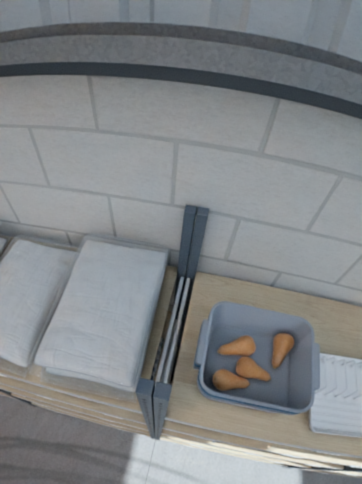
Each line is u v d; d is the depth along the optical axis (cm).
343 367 96.3
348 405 90.0
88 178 88.2
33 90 64.9
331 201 74.8
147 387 60.3
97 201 96.6
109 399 90.9
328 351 99.6
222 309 90.2
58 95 65.4
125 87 61.0
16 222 117.1
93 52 45.7
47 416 249.5
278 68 42.0
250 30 48.4
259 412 89.5
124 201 94.0
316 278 104.8
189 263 106.7
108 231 109.6
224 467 232.5
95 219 105.0
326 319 105.7
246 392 87.4
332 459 117.5
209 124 65.1
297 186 73.9
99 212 101.2
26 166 88.5
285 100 55.7
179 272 113.2
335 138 59.6
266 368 91.1
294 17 43.5
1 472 225.4
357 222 78.2
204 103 60.8
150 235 106.3
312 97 53.1
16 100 68.0
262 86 54.1
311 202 77.1
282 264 102.9
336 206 75.8
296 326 88.5
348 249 88.3
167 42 42.3
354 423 87.2
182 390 92.7
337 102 52.3
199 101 60.7
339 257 92.4
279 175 72.5
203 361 78.9
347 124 56.0
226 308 89.7
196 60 44.1
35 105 68.7
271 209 82.9
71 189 94.2
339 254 91.2
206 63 44.2
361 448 83.7
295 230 87.7
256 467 232.4
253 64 42.5
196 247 97.9
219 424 87.8
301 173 70.2
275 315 86.9
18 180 94.8
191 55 43.5
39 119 72.4
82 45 44.7
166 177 81.8
